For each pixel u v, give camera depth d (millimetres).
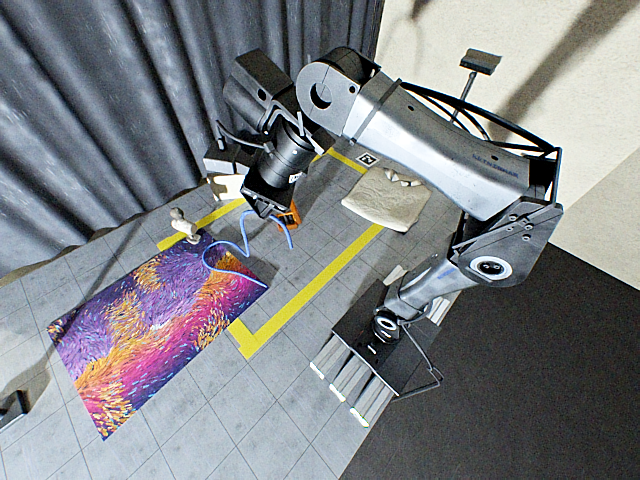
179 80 710
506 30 883
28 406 515
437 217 891
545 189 257
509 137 1048
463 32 968
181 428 503
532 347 1317
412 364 549
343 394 515
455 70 1053
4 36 473
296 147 304
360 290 704
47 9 483
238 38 770
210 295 676
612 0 704
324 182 985
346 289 705
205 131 847
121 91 641
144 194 815
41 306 643
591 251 1616
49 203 654
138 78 648
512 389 1194
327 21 969
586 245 1618
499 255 254
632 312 1461
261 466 473
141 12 591
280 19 814
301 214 875
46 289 671
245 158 368
